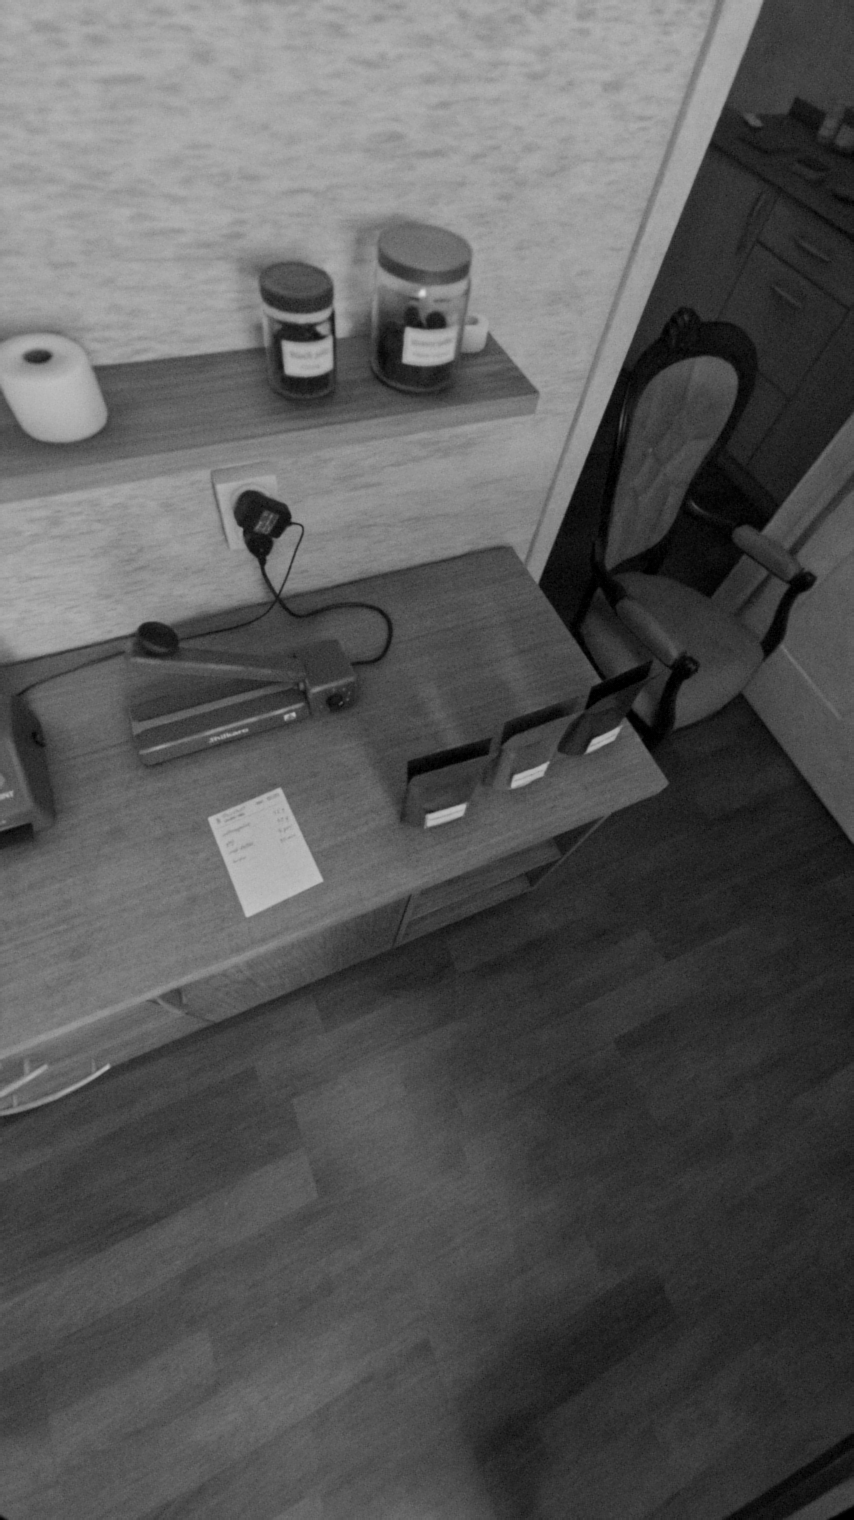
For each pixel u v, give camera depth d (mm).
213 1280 1165
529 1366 1152
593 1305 1205
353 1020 1416
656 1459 1108
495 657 989
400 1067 1378
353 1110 1326
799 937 1630
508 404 675
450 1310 1179
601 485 2524
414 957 1502
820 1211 1325
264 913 749
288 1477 1051
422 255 558
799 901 1683
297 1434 1077
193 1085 1318
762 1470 1113
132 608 908
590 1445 1109
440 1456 1082
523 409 689
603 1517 1064
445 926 1548
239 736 853
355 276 648
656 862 1697
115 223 536
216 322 632
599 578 1471
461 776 739
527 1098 1373
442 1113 1341
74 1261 1159
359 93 530
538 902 1605
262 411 611
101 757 830
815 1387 1180
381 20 499
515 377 691
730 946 1598
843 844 1788
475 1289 1198
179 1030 1187
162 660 698
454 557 1114
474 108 571
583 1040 1446
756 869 1718
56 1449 1037
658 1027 1478
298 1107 1318
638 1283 1230
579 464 1020
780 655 1846
